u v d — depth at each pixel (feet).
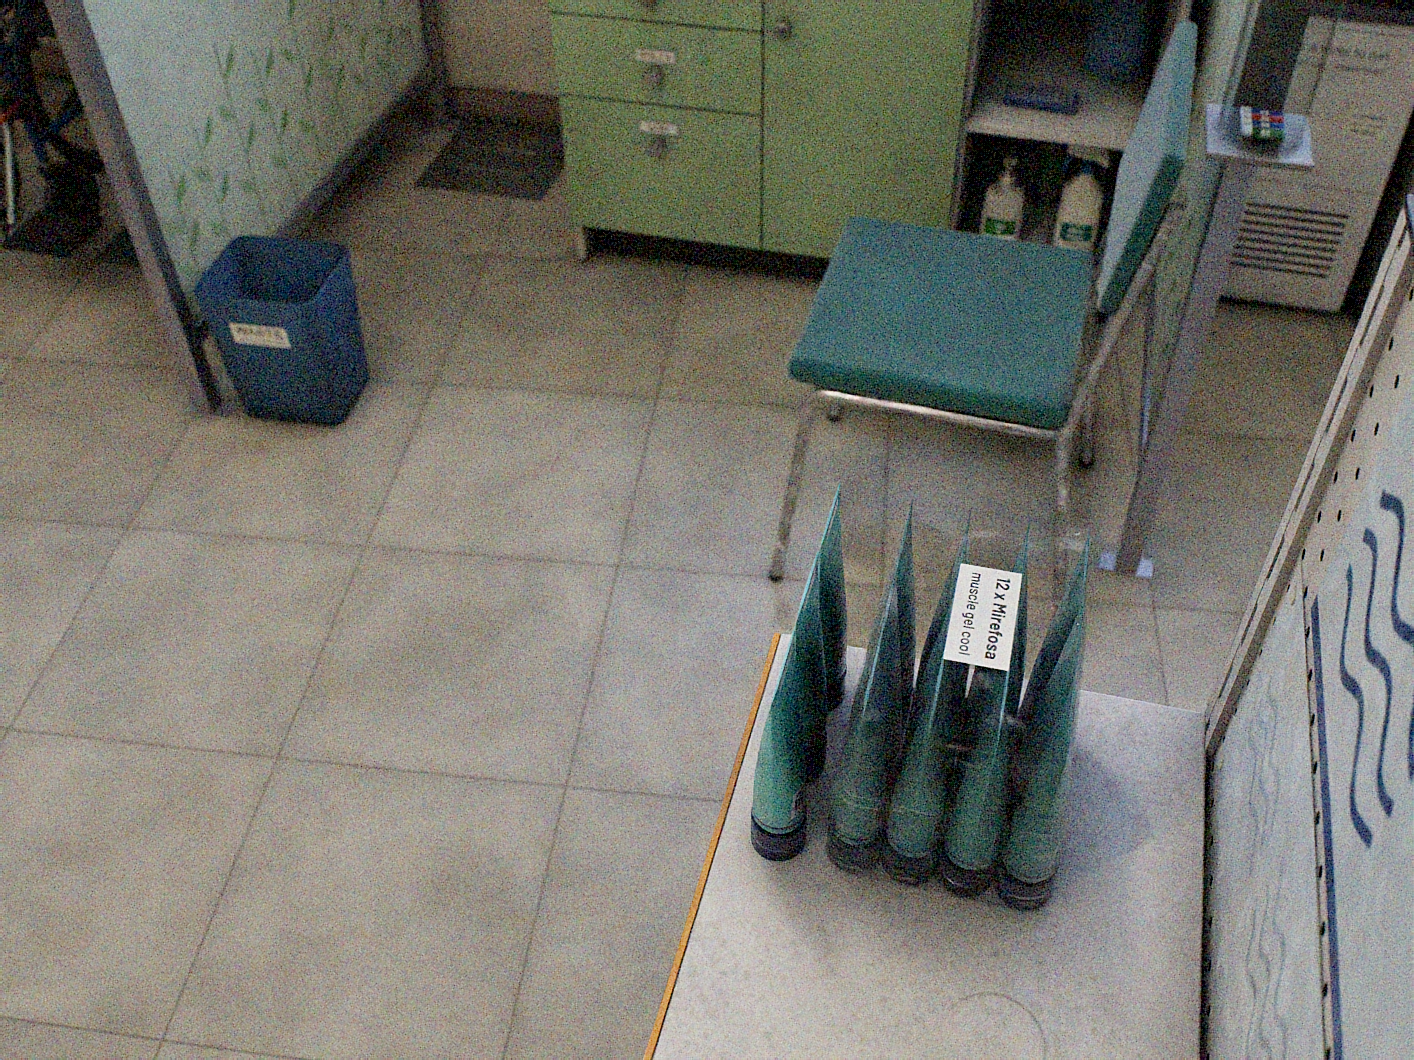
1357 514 1.787
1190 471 7.974
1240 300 9.179
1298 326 8.960
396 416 8.493
